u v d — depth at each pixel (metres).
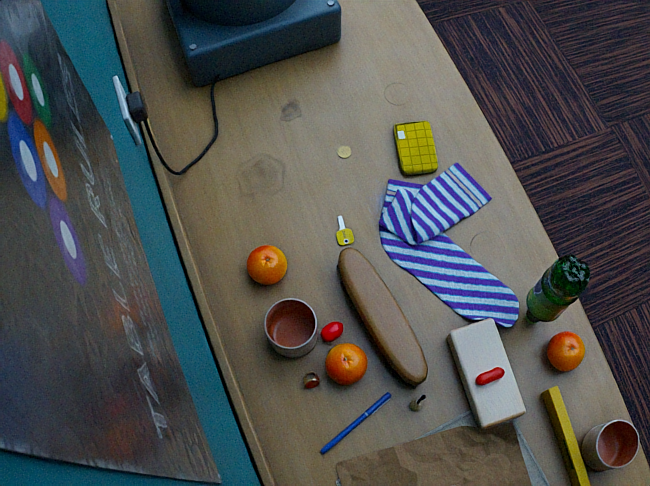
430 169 1.219
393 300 1.096
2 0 0.384
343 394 1.097
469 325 1.094
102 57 0.953
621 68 2.381
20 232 0.300
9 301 0.254
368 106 1.285
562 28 2.445
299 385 1.104
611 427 1.055
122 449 0.336
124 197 0.698
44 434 0.236
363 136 1.262
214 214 1.212
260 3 1.179
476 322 1.097
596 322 2.041
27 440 0.216
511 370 1.065
